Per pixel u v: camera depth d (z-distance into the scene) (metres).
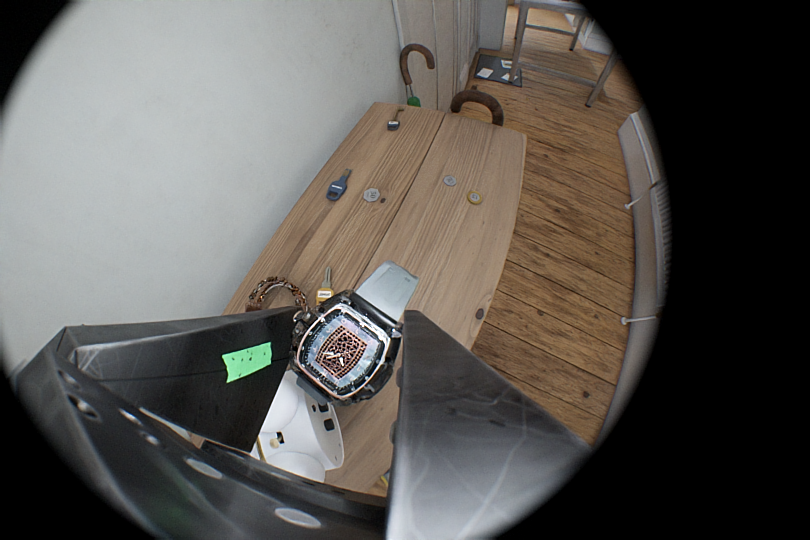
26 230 0.104
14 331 0.099
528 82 1.252
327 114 0.396
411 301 0.251
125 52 0.122
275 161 0.350
